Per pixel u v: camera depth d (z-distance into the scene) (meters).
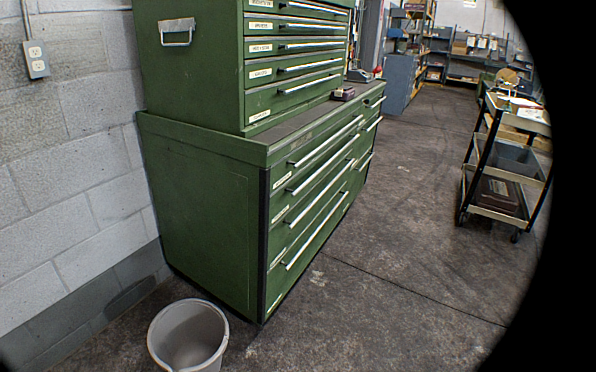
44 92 0.782
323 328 1.200
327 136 1.062
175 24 0.746
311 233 1.259
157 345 0.928
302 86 0.900
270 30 0.742
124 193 1.122
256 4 0.664
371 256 1.595
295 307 1.309
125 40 0.942
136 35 0.883
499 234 1.680
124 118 1.030
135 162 1.126
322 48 1.041
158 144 1.014
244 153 0.750
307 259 1.333
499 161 1.509
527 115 1.503
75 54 0.822
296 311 1.288
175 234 1.205
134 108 1.053
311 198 1.115
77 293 1.054
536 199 2.015
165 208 1.168
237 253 0.959
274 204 0.841
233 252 0.973
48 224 0.897
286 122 0.907
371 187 2.310
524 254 1.473
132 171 1.129
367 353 1.077
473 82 6.506
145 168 1.174
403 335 1.134
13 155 0.756
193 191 0.982
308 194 1.071
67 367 1.015
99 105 0.937
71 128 0.880
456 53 6.558
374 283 1.415
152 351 0.843
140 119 1.019
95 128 0.949
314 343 1.137
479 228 1.757
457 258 1.527
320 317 1.252
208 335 1.085
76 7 0.777
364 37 3.584
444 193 2.187
